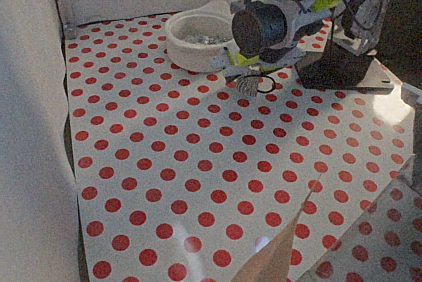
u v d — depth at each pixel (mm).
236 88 635
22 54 288
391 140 562
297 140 548
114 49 708
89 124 547
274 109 599
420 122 268
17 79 263
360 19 550
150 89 619
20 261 198
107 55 691
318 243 421
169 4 826
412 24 1858
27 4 390
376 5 524
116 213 436
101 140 524
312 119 587
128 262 390
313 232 432
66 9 711
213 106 595
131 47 716
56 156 368
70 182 422
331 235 429
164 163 500
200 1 842
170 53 661
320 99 628
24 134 266
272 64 545
